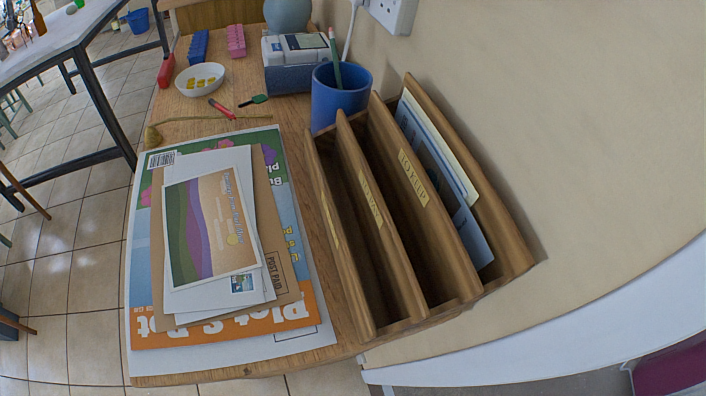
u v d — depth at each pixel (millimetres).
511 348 226
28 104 1561
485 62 216
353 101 342
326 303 293
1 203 1106
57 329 836
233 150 375
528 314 219
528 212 210
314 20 726
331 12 575
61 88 1818
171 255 286
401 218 311
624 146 112
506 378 235
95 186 1263
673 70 61
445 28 252
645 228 104
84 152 1390
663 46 61
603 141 127
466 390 915
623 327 110
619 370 898
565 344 161
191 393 835
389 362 651
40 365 718
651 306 90
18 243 999
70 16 851
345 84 397
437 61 284
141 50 1751
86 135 1472
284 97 470
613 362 122
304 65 446
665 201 88
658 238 94
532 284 213
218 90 474
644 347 92
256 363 252
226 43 583
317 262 317
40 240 1041
